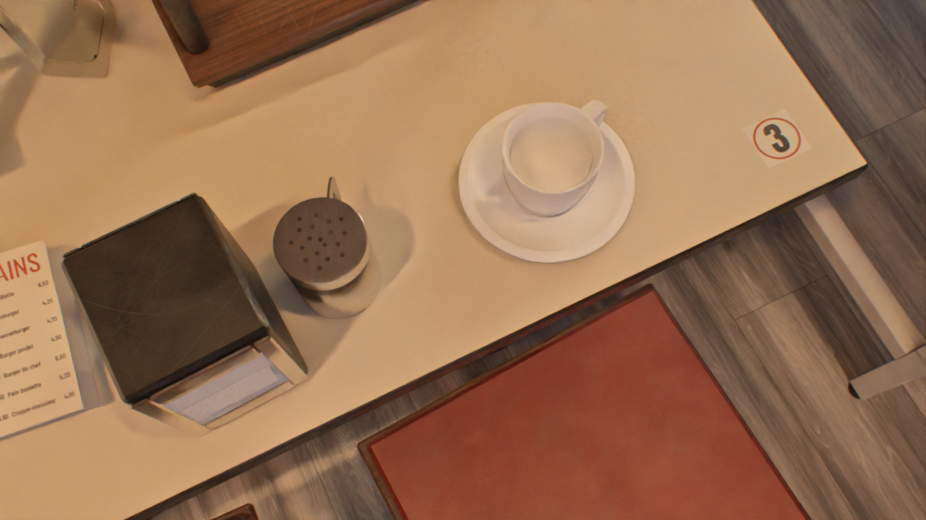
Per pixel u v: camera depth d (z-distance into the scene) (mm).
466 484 947
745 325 1492
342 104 787
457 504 940
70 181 763
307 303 707
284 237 638
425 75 797
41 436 693
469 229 748
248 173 766
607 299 1507
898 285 1514
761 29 810
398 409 1447
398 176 765
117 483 681
